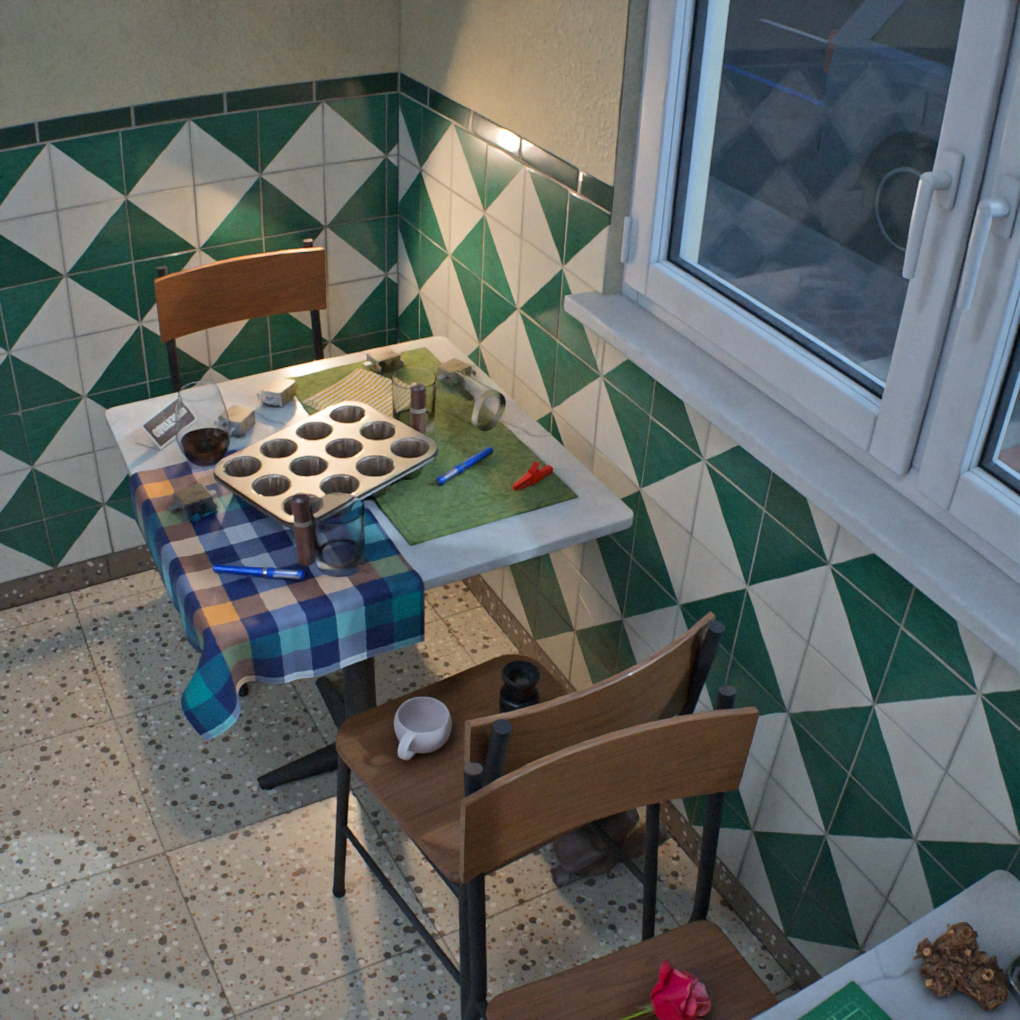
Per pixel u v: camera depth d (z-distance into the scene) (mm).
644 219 1779
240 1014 1802
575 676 2390
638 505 1997
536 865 2113
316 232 2527
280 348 2644
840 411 1494
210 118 2255
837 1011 1082
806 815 1763
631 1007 1390
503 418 2036
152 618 2637
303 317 2630
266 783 2215
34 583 2631
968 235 1239
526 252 2119
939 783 1466
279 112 2324
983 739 1372
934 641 1417
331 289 2628
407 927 1979
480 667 1920
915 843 1535
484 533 1750
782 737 1775
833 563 1565
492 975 1903
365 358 2200
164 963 1871
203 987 1838
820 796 1718
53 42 2002
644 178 1749
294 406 2038
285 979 1868
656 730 1308
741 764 1385
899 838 1565
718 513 1786
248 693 2453
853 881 1687
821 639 1629
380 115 2446
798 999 1098
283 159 2389
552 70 1873
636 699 1416
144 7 2056
